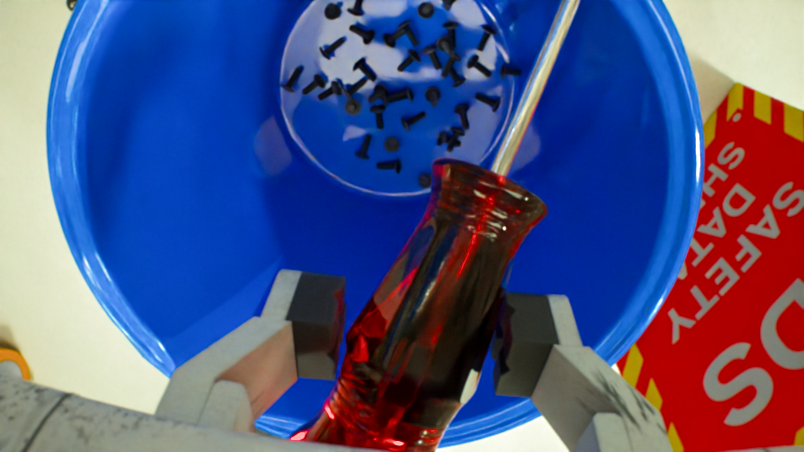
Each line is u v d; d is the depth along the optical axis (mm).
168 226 248
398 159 429
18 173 467
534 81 100
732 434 241
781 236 276
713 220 347
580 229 251
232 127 331
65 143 167
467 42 385
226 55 290
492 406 230
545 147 323
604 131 223
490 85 401
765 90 388
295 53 395
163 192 247
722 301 302
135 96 203
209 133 297
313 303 95
